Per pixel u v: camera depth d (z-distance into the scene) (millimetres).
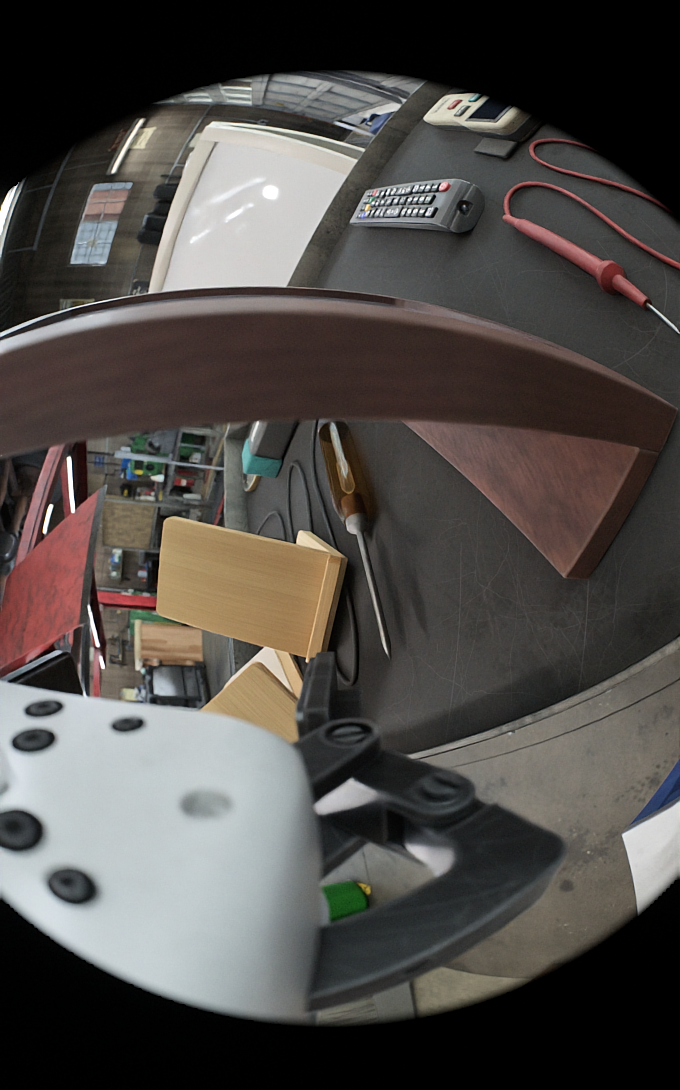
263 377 55
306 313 51
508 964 604
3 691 53
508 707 151
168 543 292
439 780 59
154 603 6207
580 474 112
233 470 593
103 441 7673
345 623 285
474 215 167
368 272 299
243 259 632
